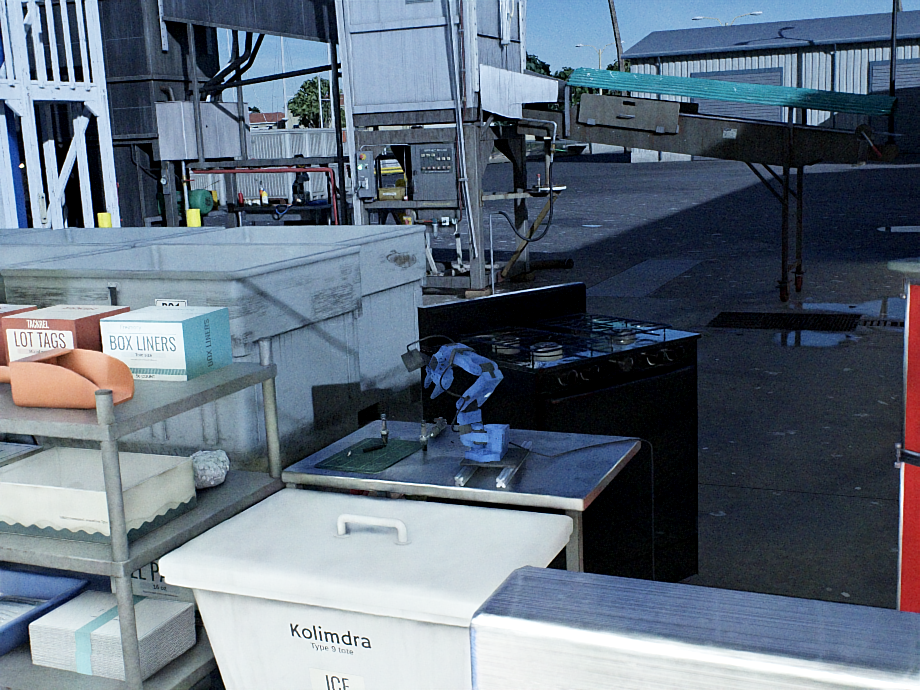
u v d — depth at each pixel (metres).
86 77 11.014
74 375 2.252
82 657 2.409
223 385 2.470
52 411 2.270
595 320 3.980
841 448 5.543
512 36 11.734
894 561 4.105
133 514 2.301
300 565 2.115
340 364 5.543
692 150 10.357
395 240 6.411
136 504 2.309
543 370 3.364
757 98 9.983
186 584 2.152
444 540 2.213
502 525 2.284
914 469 2.967
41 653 2.459
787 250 10.061
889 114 10.082
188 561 2.150
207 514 2.448
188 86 12.963
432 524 2.308
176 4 12.330
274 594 2.072
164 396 2.363
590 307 10.318
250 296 4.778
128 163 12.798
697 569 3.988
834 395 6.617
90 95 11.125
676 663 0.424
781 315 9.468
